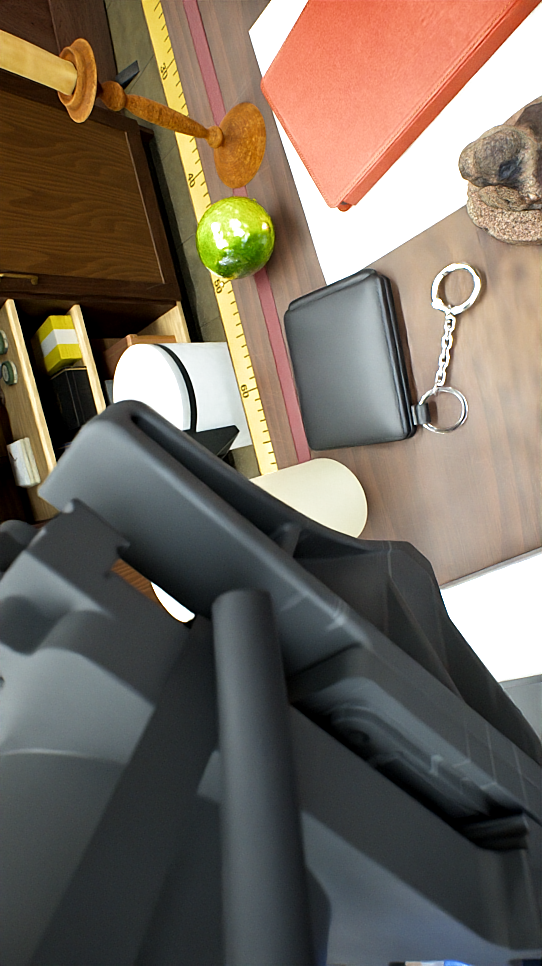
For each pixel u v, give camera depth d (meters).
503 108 0.249
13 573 0.052
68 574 0.051
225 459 1.875
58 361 1.523
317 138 0.310
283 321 0.363
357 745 0.073
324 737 0.061
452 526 0.317
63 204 1.491
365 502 0.360
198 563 0.070
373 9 0.270
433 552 0.331
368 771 0.062
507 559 0.296
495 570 0.288
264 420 0.419
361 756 0.074
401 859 0.057
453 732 0.070
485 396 0.285
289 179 0.350
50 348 1.544
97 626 0.050
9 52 0.247
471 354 0.286
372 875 0.056
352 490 0.353
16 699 0.055
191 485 0.064
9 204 1.374
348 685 0.066
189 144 0.414
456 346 0.291
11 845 0.050
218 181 0.400
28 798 0.055
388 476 0.344
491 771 0.070
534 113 0.209
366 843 0.055
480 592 0.297
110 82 0.290
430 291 0.295
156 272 1.704
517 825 0.069
